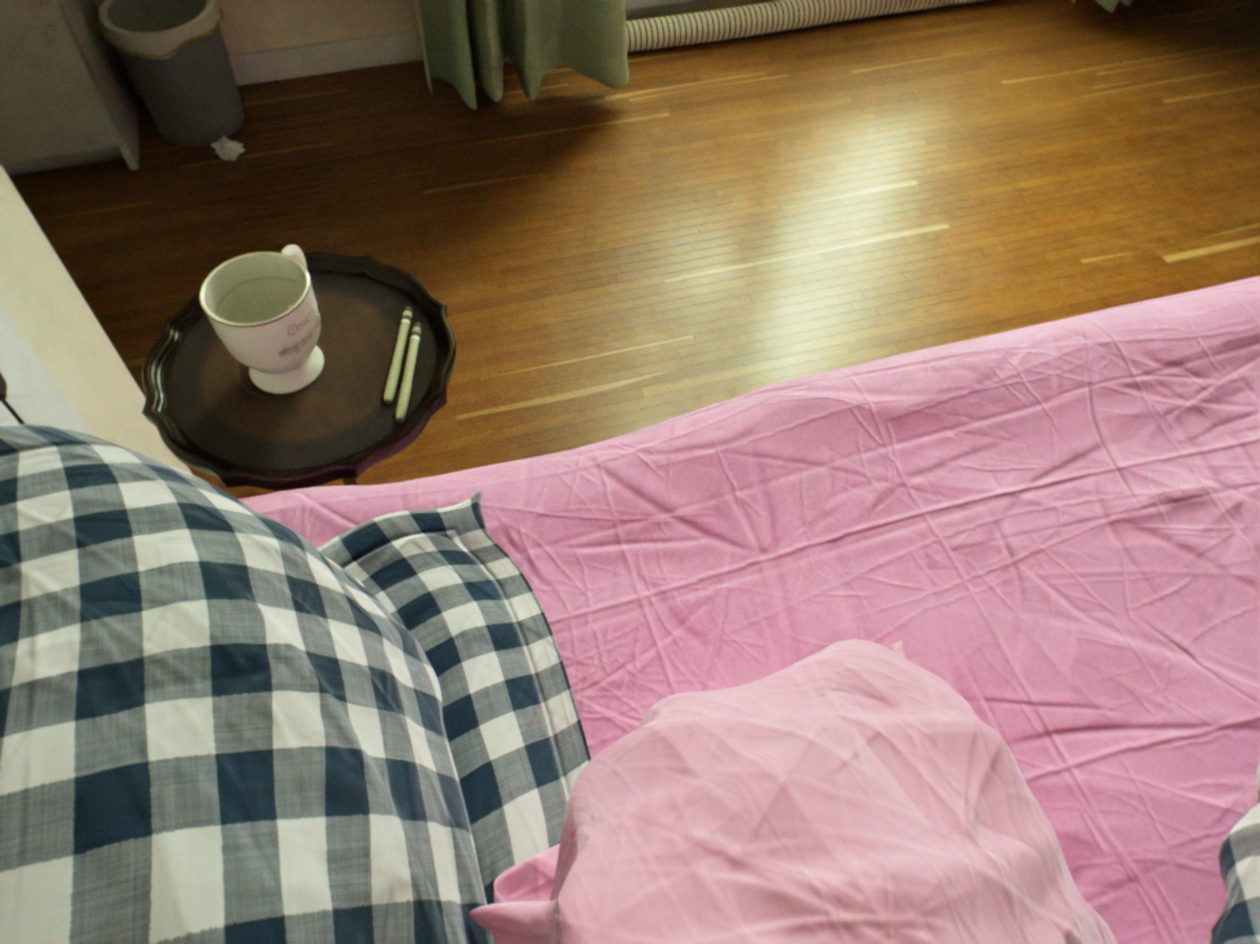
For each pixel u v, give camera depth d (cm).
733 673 79.7
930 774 60.4
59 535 46.9
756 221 194.3
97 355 107.9
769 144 209.4
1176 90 225.6
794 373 170.5
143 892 38.7
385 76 220.7
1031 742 76.9
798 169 204.6
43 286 96.6
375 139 206.9
